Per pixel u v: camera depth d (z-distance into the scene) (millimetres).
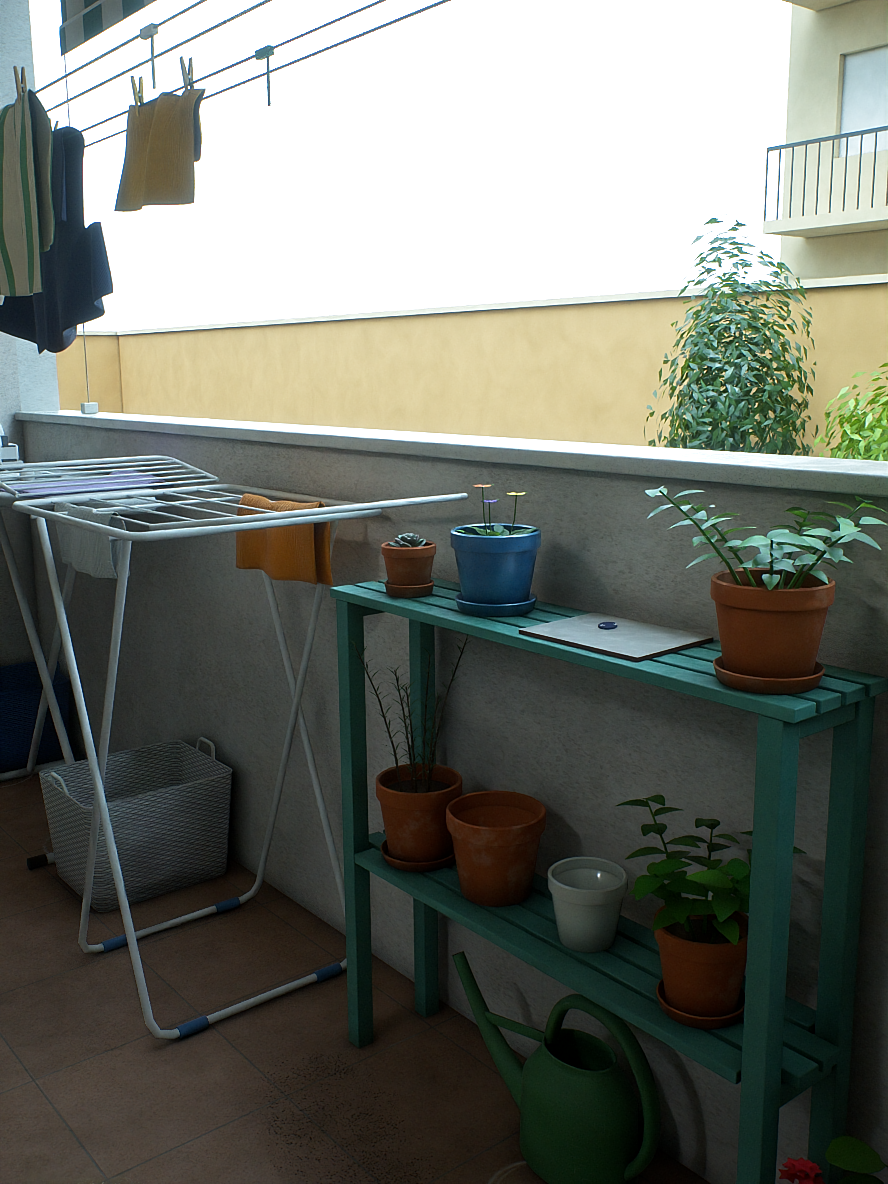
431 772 1814
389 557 1715
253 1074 1864
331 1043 1947
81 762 2631
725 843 1504
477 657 1862
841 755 1281
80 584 3225
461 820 1735
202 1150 1684
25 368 3416
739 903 1278
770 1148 1273
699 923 1419
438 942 2057
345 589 1792
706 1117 1595
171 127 2086
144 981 1945
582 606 1656
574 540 1651
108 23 2748
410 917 2118
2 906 2458
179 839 2495
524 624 1537
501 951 1914
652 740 1582
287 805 2436
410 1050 1924
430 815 1762
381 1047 1934
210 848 2552
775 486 1349
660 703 1561
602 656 1364
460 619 1571
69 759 2784
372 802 2169
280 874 2502
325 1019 2018
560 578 1684
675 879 1334
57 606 2015
